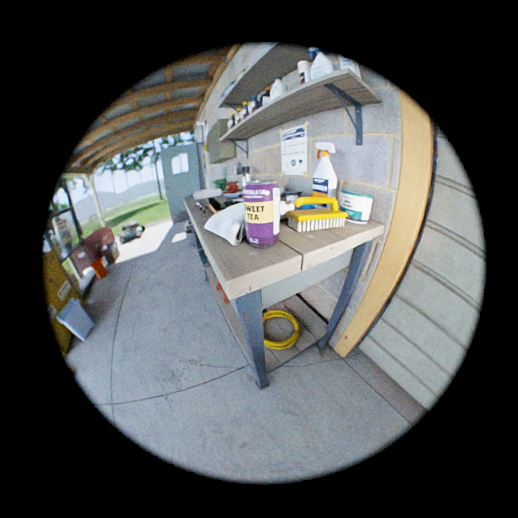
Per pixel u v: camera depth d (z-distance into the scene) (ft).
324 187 1.678
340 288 2.451
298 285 1.484
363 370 2.397
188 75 2.762
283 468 0.968
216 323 3.755
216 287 3.894
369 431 1.243
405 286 1.738
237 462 1.072
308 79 1.043
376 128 1.026
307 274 1.476
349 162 1.568
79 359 1.814
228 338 3.385
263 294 1.278
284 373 2.632
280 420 1.804
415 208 1.072
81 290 4.141
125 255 7.401
